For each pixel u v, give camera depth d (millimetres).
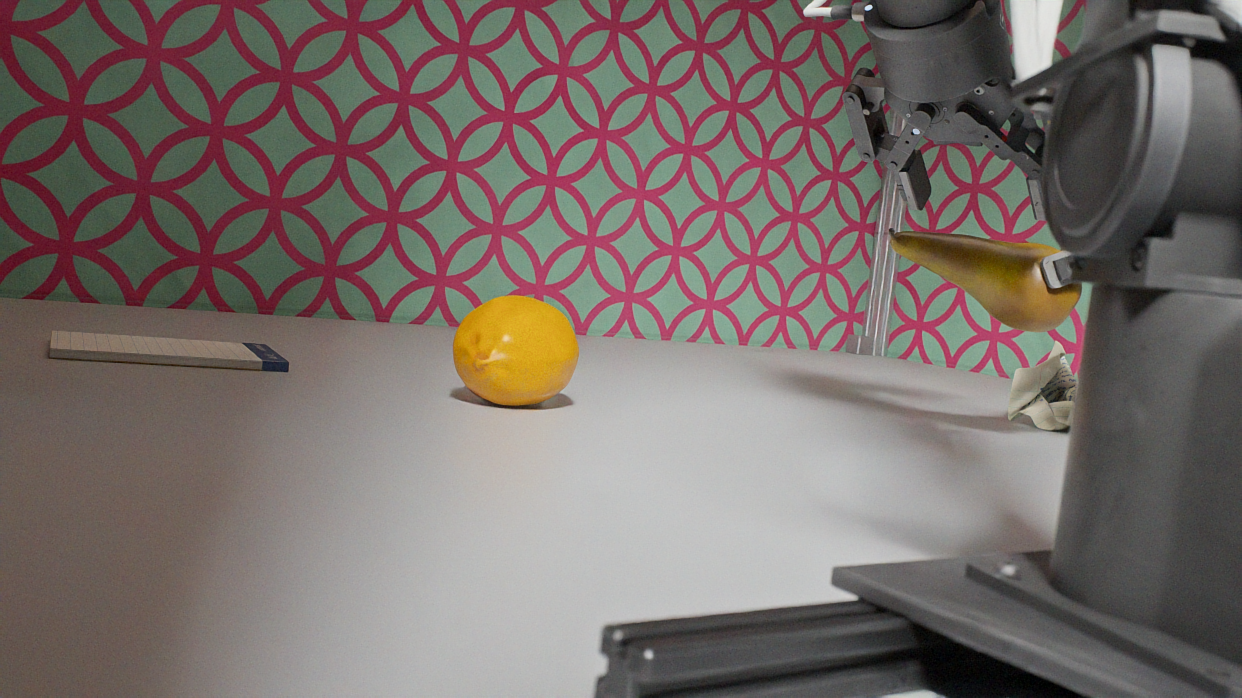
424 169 1336
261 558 363
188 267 1207
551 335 739
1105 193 284
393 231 1325
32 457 465
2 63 1091
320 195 1273
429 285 1357
